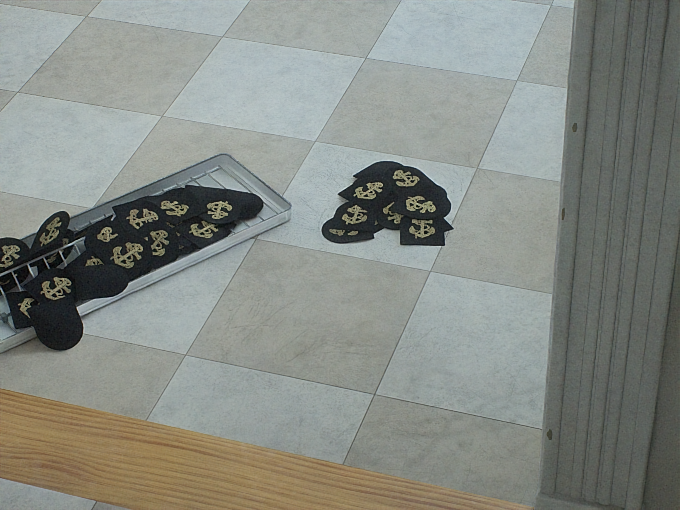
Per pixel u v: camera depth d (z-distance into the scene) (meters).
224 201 2.637
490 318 2.406
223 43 3.084
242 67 3.011
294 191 2.684
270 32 3.113
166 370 2.333
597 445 1.754
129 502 2.122
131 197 2.652
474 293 2.455
